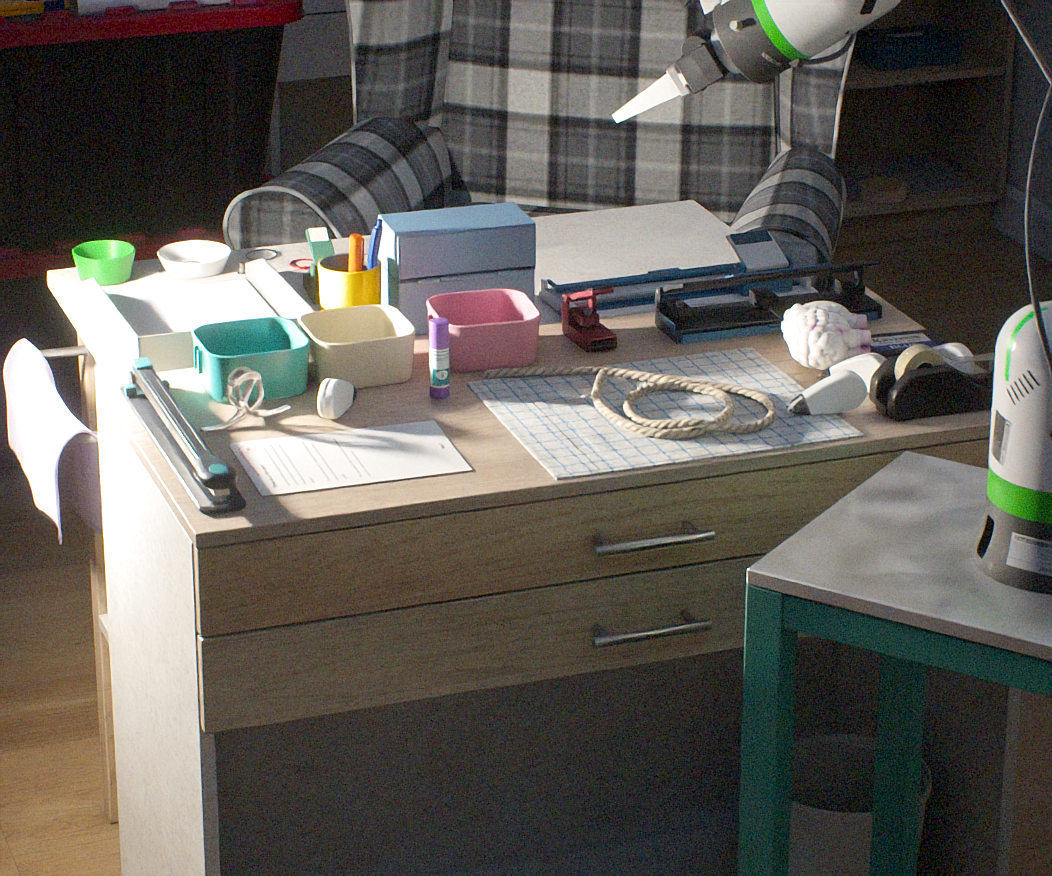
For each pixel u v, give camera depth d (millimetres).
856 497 2954
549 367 3278
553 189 4742
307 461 3056
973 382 3227
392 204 4518
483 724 3593
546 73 4689
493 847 3659
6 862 3819
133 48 4781
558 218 3867
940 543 2852
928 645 2721
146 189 4911
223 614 2931
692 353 3352
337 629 2980
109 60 4777
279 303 3509
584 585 3059
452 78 4768
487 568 3013
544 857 3682
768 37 3187
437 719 3569
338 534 2943
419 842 3620
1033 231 6064
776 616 2798
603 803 3691
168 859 3219
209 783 3011
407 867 3627
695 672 3670
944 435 3144
